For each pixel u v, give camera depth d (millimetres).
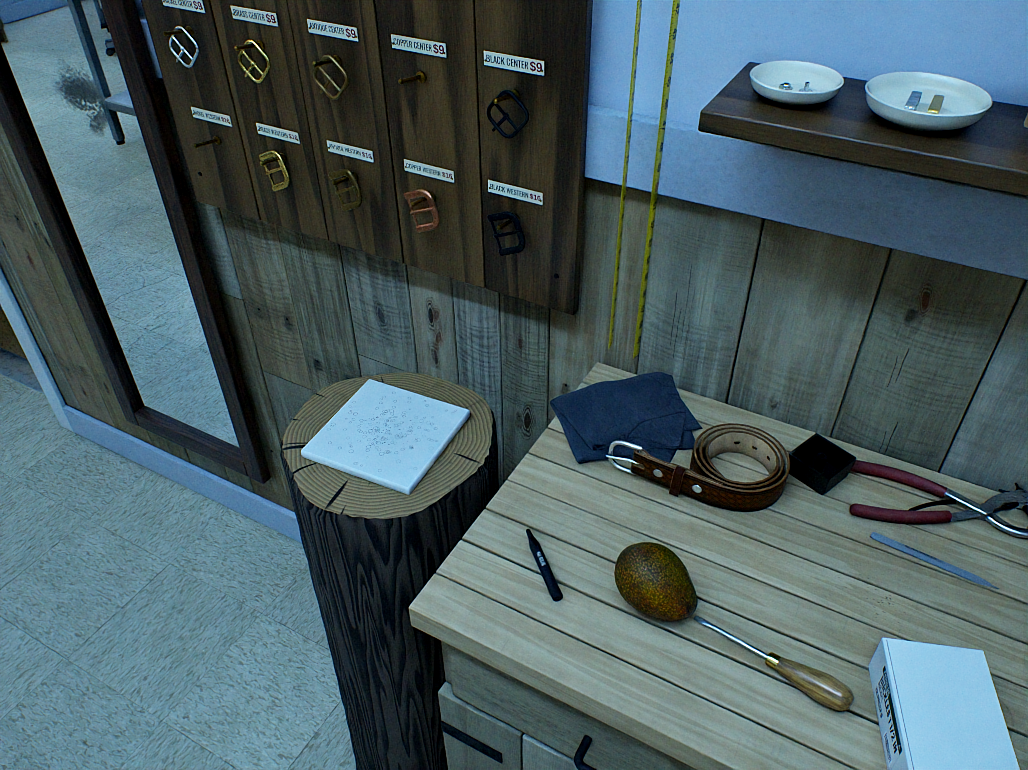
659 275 1123
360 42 1098
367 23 1075
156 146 1417
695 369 1184
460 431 1149
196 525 2163
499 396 1429
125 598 1988
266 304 1616
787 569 939
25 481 2290
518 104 1010
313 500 1053
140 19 1316
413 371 1508
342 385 1228
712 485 989
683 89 959
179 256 1606
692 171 991
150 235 1614
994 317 935
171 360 1859
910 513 983
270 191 1359
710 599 909
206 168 1405
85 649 1882
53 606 1972
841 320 1030
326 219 1330
